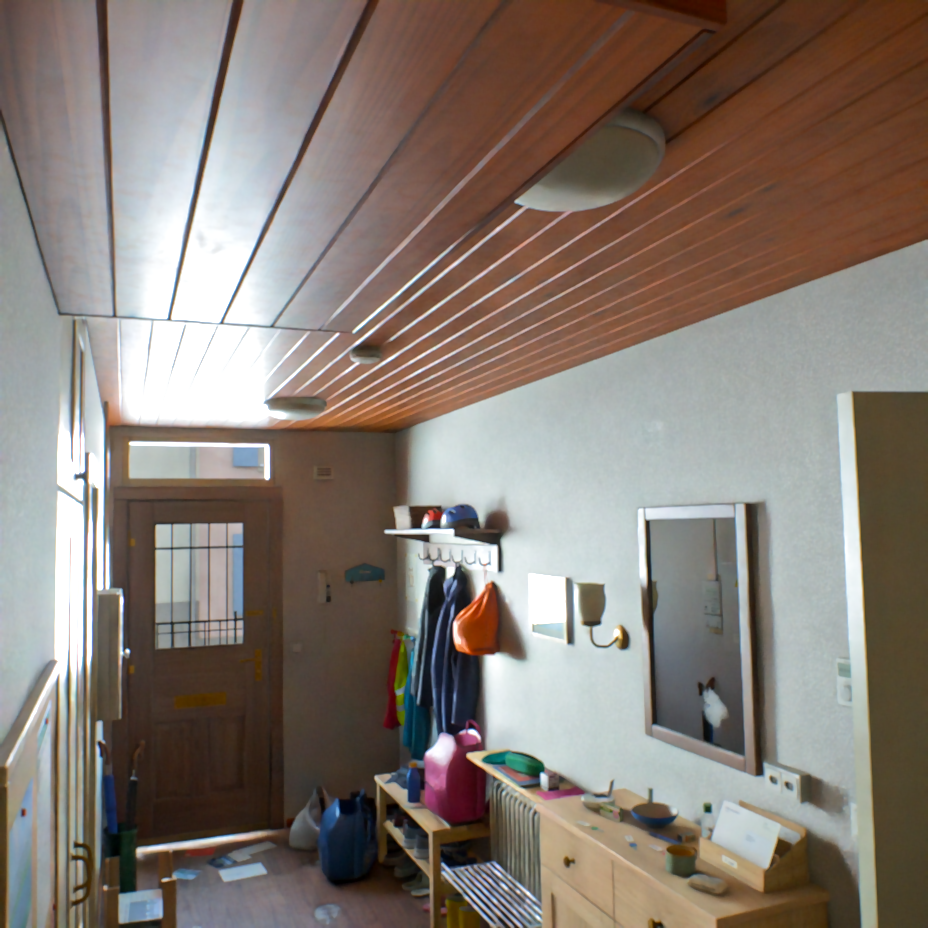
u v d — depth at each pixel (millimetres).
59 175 926
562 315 2575
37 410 1184
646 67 730
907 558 1175
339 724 5435
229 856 4803
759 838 2247
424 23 660
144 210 1034
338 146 872
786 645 2331
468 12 647
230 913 4086
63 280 1314
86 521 2633
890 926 1131
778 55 1145
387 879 4458
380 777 4727
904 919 1134
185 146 864
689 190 1615
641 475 2997
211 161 901
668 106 1284
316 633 5425
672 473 2827
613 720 3150
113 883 3863
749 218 1775
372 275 1332
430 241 1172
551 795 3267
